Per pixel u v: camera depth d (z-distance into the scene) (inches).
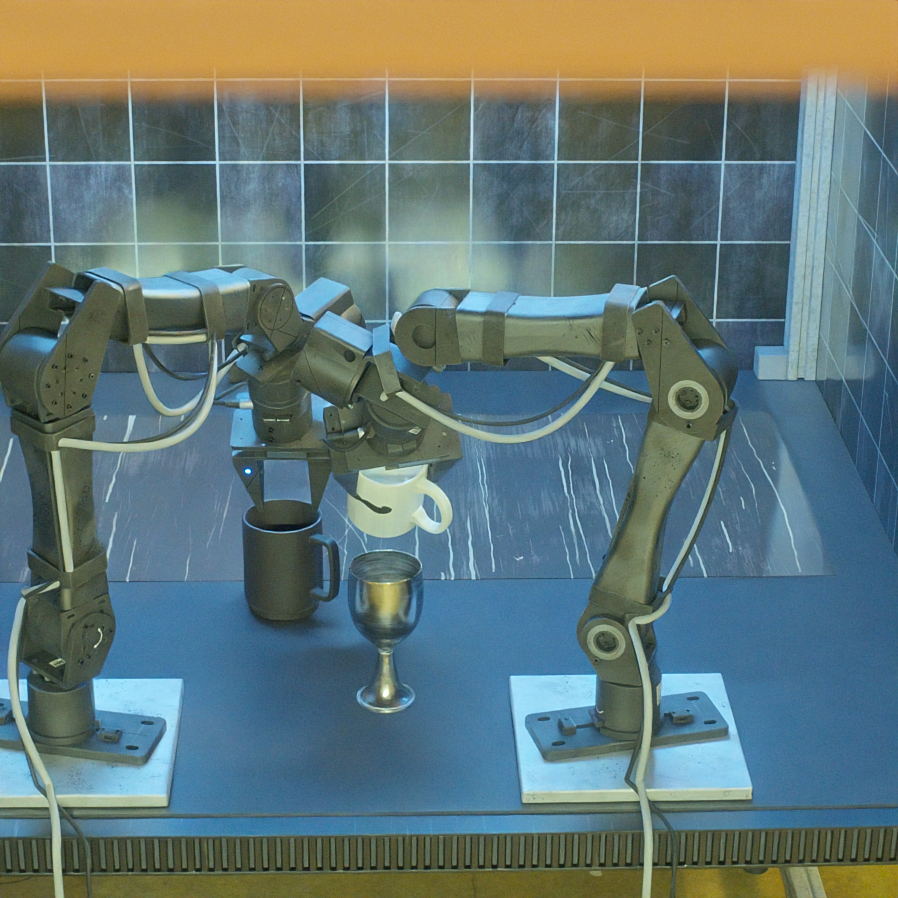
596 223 119.98
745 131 118.27
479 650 95.10
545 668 93.78
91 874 83.08
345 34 5.32
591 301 82.20
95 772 85.15
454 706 90.93
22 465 111.29
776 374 122.15
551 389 120.82
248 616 97.60
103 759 85.85
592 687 91.32
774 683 92.78
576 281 121.23
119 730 86.59
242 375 94.09
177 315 84.10
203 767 86.59
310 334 84.72
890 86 103.93
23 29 5.27
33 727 86.57
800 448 114.17
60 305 82.47
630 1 5.32
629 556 84.22
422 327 83.56
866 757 87.62
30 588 84.36
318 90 116.60
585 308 81.57
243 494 108.56
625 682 85.79
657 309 79.71
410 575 90.51
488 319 82.03
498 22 5.33
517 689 91.12
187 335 84.18
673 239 120.49
